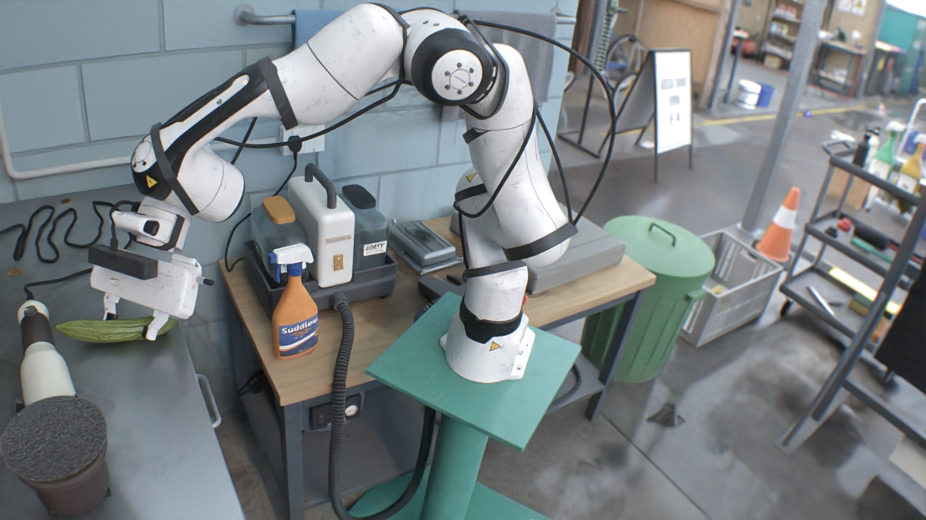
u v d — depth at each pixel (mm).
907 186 1881
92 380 769
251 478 1640
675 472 1696
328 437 1595
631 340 1992
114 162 1323
